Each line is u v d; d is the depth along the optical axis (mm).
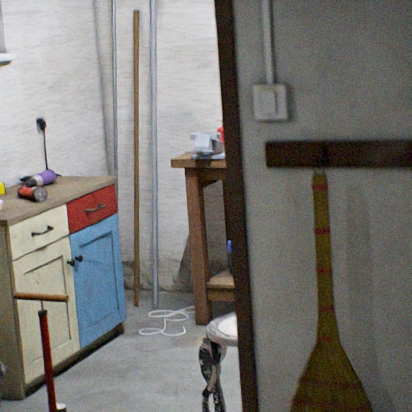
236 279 2664
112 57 6019
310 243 2578
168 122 6077
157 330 5612
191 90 5980
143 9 5995
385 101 2434
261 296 2660
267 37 2504
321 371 2549
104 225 5360
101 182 5319
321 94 2491
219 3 2533
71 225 5078
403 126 2429
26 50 5507
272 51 2517
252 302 2673
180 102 6022
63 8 5819
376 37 2412
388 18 2393
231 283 5550
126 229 6332
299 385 2668
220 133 5352
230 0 2528
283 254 2613
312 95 2500
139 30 6032
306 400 2591
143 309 5994
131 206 6286
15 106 5427
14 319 4707
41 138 5646
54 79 5750
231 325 4214
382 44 2410
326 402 2570
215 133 5323
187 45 5933
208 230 6117
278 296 2641
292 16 2480
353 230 2528
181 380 4881
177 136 6073
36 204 4876
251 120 2574
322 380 2560
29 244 4762
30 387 4897
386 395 2581
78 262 5141
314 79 2490
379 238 2507
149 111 6111
